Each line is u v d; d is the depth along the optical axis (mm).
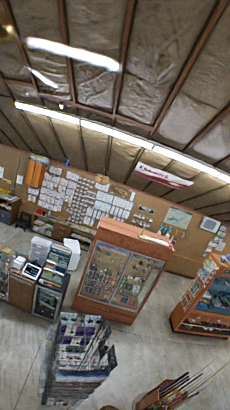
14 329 2454
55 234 5295
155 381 2306
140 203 5145
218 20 778
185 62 1227
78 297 3171
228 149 2050
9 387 1596
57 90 2018
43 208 5389
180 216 5182
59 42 1331
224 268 2845
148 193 5037
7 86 2153
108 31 1133
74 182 5008
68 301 3461
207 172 2808
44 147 4202
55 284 2736
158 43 1117
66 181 5019
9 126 3514
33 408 1459
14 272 2596
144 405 1678
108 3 891
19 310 2830
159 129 2217
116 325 3273
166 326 3585
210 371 2609
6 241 4472
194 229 5278
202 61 1141
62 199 5174
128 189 5046
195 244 5427
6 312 2677
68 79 1820
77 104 2204
